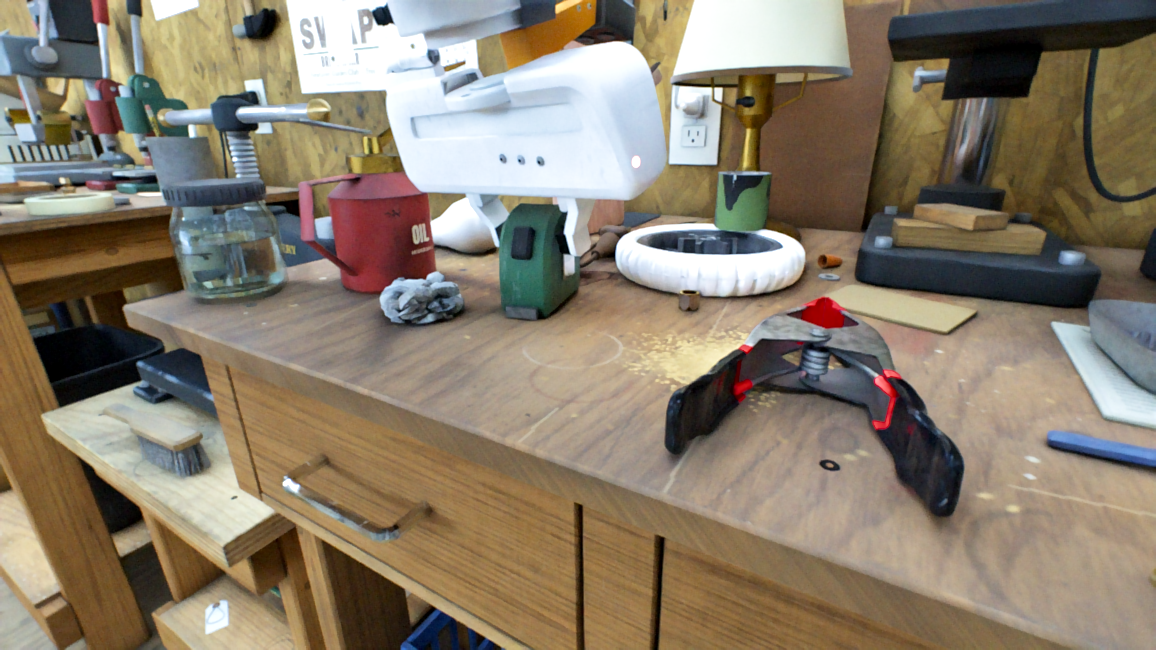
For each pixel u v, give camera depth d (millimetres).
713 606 225
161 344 1169
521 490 268
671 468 198
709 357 292
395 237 405
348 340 325
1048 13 326
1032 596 143
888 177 624
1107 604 140
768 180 470
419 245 421
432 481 307
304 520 416
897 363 283
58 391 1003
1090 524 168
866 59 591
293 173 1225
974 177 505
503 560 294
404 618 632
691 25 514
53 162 1423
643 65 274
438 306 354
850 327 260
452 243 540
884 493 183
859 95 601
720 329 334
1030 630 135
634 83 266
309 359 298
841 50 478
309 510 406
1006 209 576
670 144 742
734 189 471
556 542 266
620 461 203
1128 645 129
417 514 308
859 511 175
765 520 172
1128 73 499
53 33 1295
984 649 142
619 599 254
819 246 560
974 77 421
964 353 294
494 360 294
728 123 698
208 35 1233
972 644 143
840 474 194
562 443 215
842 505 178
